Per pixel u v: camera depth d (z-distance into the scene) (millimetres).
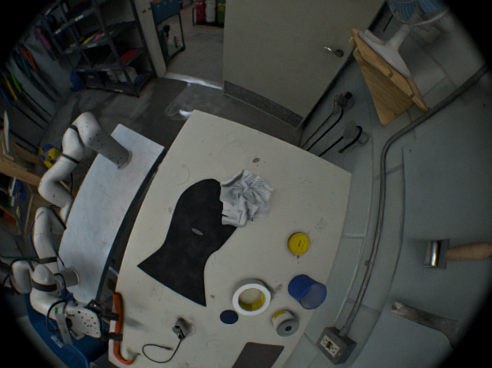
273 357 351
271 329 394
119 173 656
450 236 119
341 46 680
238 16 776
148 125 1503
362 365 127
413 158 274
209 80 1759
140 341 310
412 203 250
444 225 142
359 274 347
